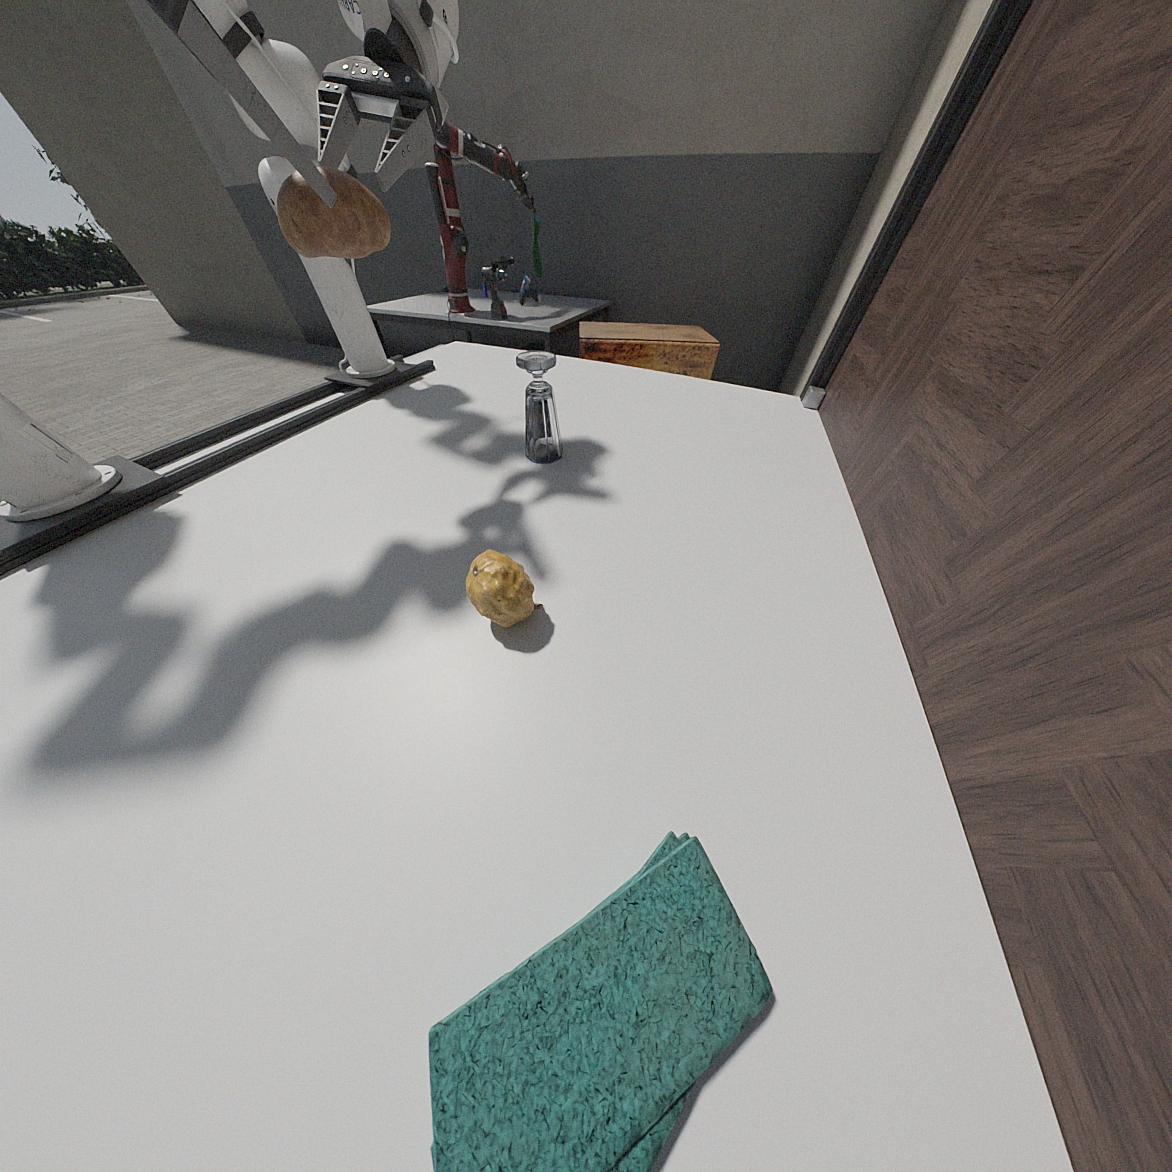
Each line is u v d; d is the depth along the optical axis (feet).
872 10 4.501
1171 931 0.394
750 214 6.481
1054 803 0.543
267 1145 0.411
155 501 1.400
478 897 0.591
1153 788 0.442
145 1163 0.396
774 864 0.632
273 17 7.304
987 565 0.784
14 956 0.509
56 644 0.908
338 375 2.334
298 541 1.235
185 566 1.134
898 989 0.520
